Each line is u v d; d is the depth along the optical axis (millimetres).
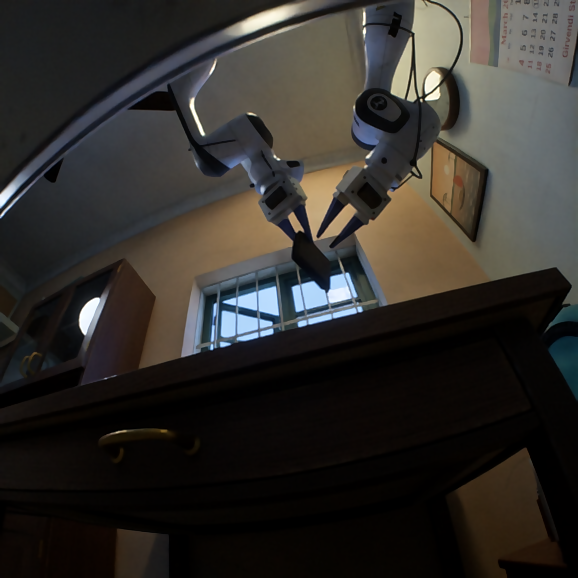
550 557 316
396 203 1508
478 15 490
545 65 401
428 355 252
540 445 193
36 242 2078
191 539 786
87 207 1970
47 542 566
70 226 2059
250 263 1531
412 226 1358
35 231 1992
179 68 63
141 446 270
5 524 601
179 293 1499
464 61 664
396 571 621
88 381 920
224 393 285
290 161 622
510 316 248
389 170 490
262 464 234
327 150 1943
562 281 219
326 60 1409
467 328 255
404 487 520
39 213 1878
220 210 1966
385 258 1267
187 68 64
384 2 53
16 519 605
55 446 298
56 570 552
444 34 672
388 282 1181
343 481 213
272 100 1606
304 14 55
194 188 2058
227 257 1571
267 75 1464
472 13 504
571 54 323
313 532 733
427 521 674
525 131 580
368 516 724
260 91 1546
